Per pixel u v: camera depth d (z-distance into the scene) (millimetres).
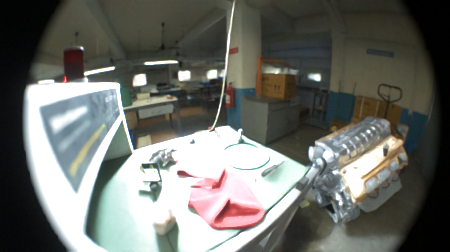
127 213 227
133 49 5123
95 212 188
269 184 368
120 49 3877
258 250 514
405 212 392
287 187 348
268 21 2658
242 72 2319
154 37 4250
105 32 1887
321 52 5715
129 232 180
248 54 2290
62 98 77
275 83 1975
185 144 614
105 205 224
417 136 1035
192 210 279
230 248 190
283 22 2804
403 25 785
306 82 12579
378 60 1612
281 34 4485
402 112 1353
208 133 741
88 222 150
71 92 98
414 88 1005
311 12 2408
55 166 50
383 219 505
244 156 522
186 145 605
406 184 663
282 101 1925
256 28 2233
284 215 292
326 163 764
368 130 710
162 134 1895
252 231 228
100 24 1484
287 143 2173
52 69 2448
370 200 529
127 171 385
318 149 909
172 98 1562
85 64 3880
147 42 4653
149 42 4722
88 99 155
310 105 5319
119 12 1794
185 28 3937
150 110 1350
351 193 574
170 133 1938
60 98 73
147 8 2090
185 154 531
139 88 6583
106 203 231
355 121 1609
